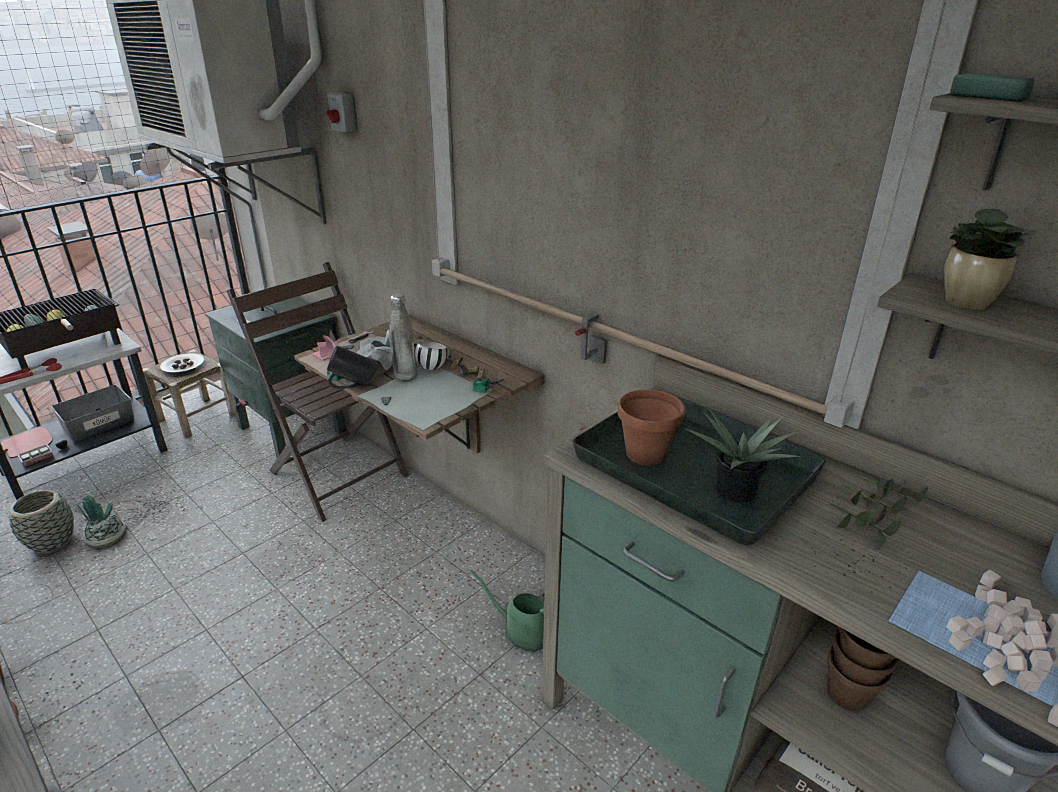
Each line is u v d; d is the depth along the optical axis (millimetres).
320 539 2505
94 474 2839
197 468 2884
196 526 2559
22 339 2484
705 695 1423
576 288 1860
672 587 1373
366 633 2127
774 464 1459
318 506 2580
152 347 3180
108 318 2683
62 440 2738
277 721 1856
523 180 1851
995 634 1022
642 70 1485
